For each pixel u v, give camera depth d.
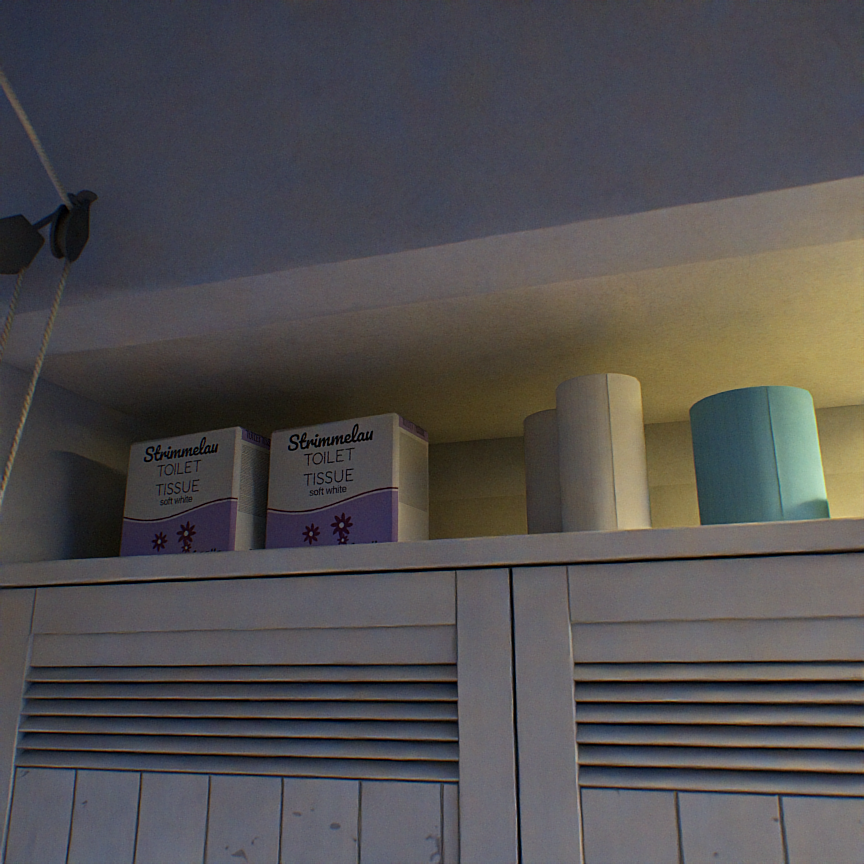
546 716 0.810
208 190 0.842
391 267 0.785
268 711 0.906
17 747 0.987
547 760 0.799
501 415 1.442
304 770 0.874
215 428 1.511
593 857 0.767
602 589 0.827
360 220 0.776
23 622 1.031
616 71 0.734
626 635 0.814
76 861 0.926
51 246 0.798
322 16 0.859
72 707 0.985
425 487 1.155
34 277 0.885
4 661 1.024
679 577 0.807
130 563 0.992
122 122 0.909
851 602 0.756
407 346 1.125
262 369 1.210
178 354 1.150
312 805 0.861
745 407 0.964
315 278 0.807
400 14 0.827
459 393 1.321
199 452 1.177
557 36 0.763
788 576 0.778
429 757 0.835
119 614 0.992
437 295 0.846
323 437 1.140
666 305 1.003
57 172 0.919
